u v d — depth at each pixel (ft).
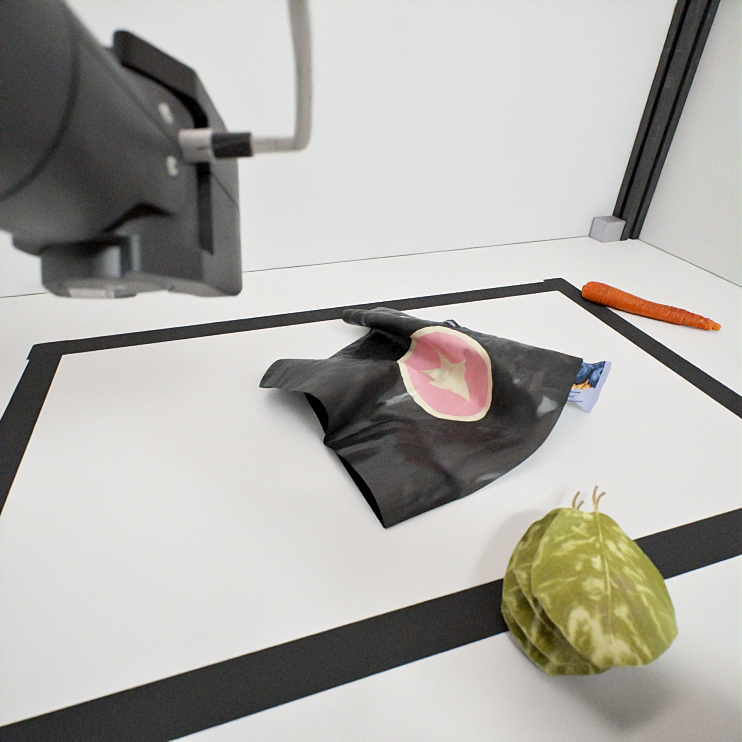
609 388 1.682
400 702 0.885
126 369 1.730
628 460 1.399
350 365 1.522
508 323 2.048
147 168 0.506
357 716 0.866
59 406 1.557
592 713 0.876
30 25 0.322
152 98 0.535
